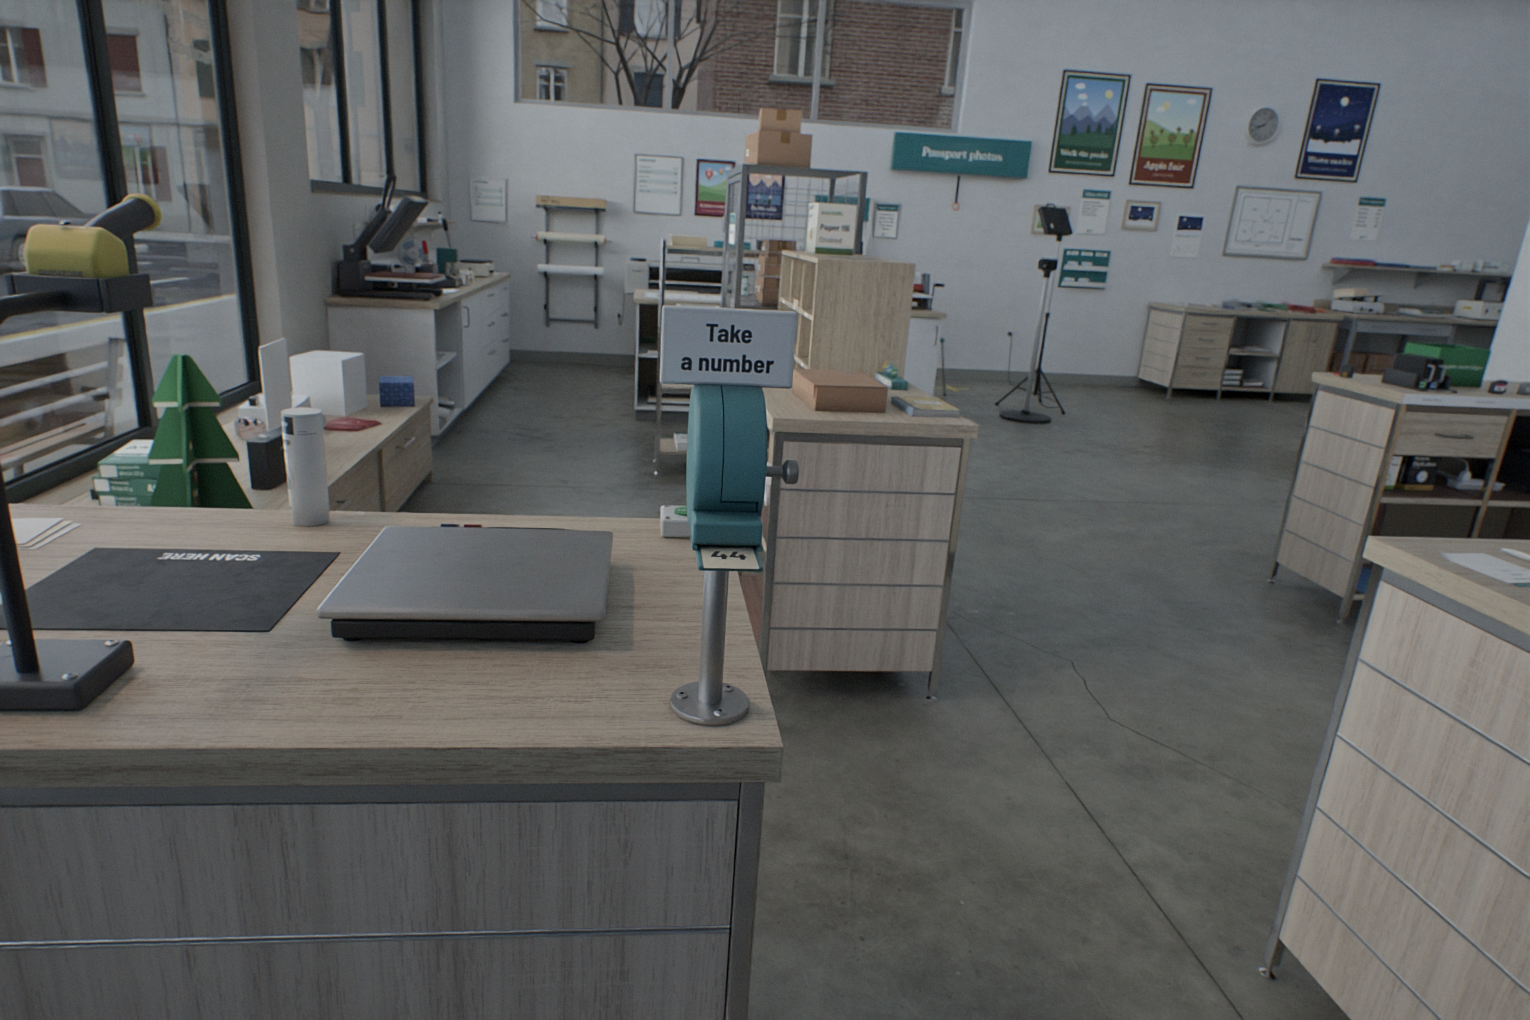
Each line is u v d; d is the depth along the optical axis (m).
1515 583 1.445
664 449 5.387
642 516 4.613
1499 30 9.053
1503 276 9.810
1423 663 1.544
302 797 0.859
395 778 0.846
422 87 7.946
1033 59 8.736
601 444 6.013
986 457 6.271
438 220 7.380
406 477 4.348
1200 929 2.033
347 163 6.030
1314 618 3.817
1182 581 4.151
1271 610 3.875
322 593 1.153
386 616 1.008
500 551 1.192
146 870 0.867
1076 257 9.341
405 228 5.560
